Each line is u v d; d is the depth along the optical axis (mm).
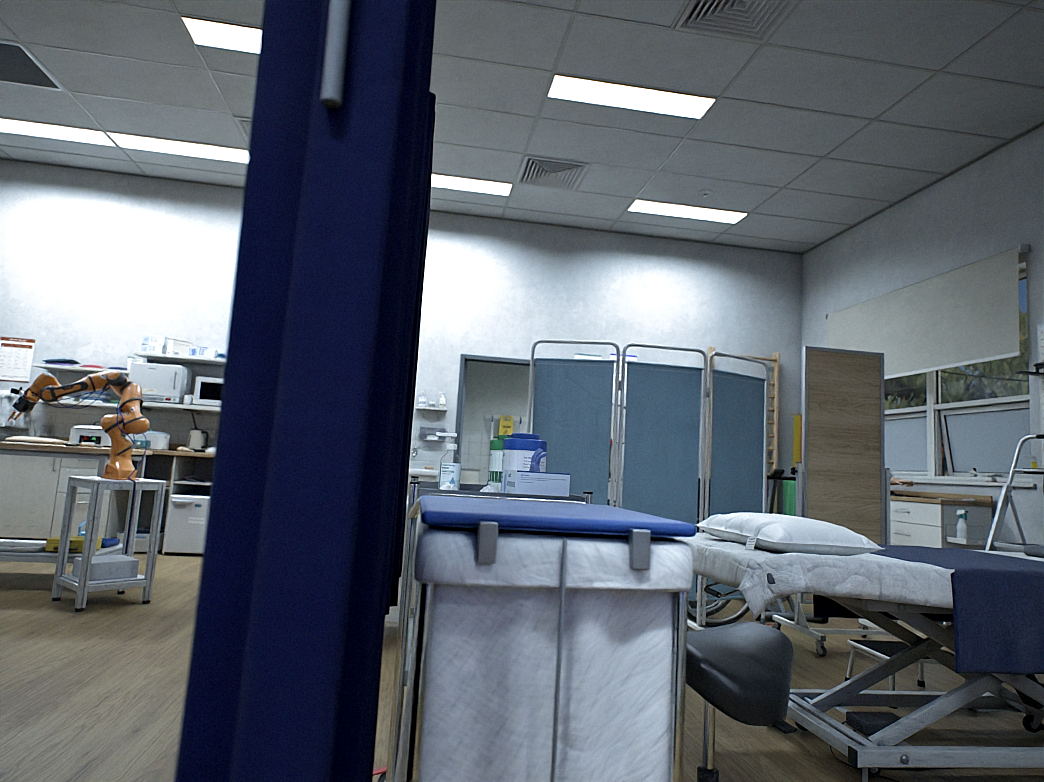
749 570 2013
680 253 7430
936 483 5452
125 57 4632
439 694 825
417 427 6771
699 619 3754
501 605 854
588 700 846
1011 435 5100
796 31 3942
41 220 6425
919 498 5022
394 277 601
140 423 4026
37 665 2753
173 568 5135
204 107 5232
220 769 523
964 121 4786
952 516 4830
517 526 844
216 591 536
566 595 873
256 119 582
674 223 6997
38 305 6339
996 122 4777
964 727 2695
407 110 621
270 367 561
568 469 3823
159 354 6177
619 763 862
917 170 5538
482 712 842
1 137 5994
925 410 5869
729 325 7430
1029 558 2623
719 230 7117
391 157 554
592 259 7260
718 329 7404
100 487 3748
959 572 2087
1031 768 2330
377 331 590
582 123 5113
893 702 2643
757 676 1425
